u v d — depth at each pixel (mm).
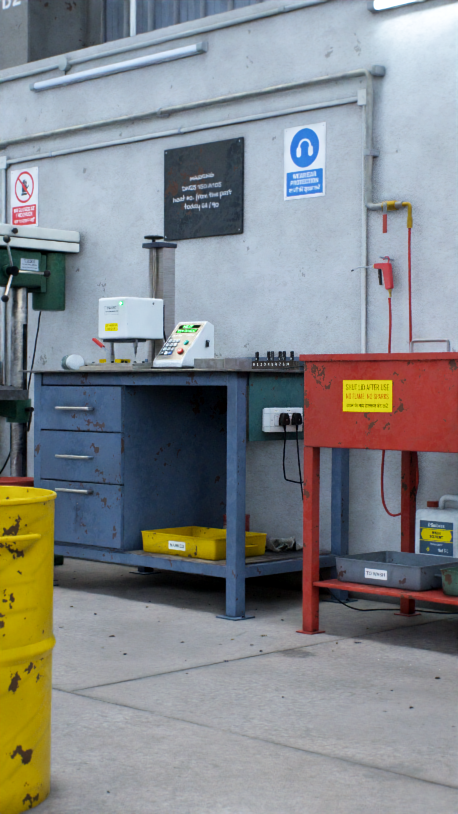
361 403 4474
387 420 4402
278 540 5402
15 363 6391
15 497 2965
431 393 4282
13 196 6944
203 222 5989
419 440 4315
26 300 6408
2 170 6973
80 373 5516
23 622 2662
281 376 5065
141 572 6106
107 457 5390
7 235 6154
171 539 5220
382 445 4416
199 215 6006
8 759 2641
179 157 6091
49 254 6468
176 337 5304
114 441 5361
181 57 6083
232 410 4922
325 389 4581
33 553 2684
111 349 5544
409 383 4340
